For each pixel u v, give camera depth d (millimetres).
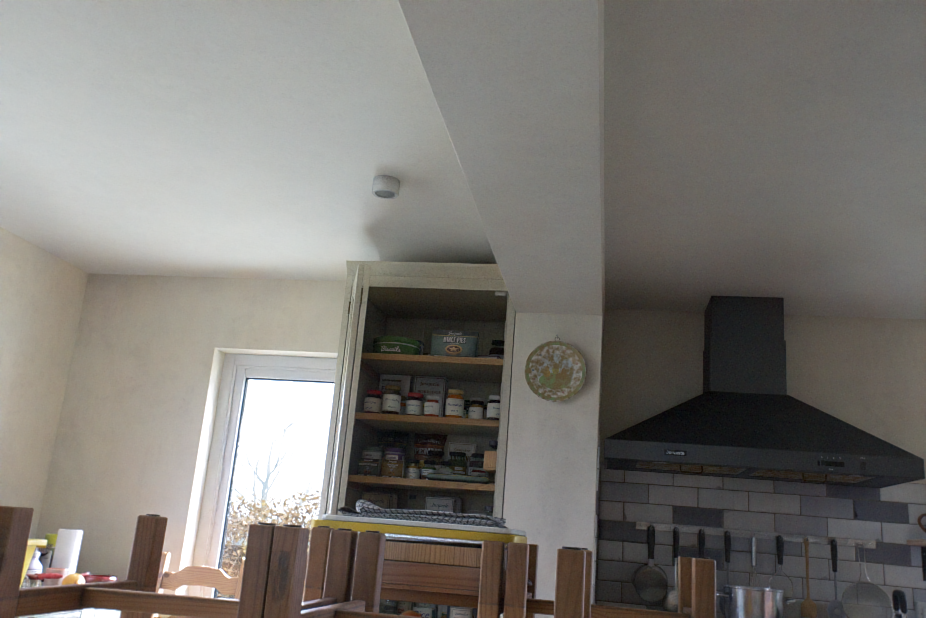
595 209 2266
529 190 2177
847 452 3128
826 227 2775
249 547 1160
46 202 3391
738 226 2822
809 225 2769
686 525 3592
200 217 3416
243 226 3480
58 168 3041
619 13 1755
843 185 2462
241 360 4235
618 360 3835
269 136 2650
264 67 2252
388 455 3586
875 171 2362
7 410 3821
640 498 3661
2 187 3270
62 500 4065
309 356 4173
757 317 3525
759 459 3160
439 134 2545
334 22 2027
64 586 1354
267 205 3228
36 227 3706
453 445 3762
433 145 2619
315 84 2316
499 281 3387
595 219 2335
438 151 2657
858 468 3102
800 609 3459
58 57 2293
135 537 1594
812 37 1788
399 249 3607
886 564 3458
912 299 3432
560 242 2533
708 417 3332
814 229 2799
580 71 1616
